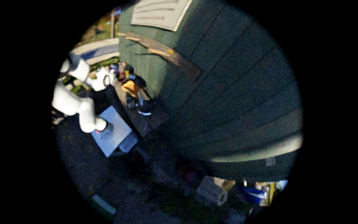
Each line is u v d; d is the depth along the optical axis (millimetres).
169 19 180
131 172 899
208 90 357
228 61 207
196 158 921
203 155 748
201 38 206
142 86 745
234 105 294
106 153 406
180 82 454
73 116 554
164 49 342
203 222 601
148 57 499
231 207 984
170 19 178
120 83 679
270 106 153
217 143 508
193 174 948
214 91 336
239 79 218
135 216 408
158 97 744
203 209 876
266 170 329
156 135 1439
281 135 124
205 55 255
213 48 210
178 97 545
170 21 189
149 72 614
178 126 775
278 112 125
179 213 717
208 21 125
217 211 871
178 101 570
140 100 518
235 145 391
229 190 1387
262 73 129
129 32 394
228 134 399
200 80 356
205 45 221
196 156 884
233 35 118
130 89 699
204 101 413
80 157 446
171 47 327
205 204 976
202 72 318
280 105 109
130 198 617
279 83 84
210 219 676
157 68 513
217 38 167
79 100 144
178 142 1021
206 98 392
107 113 551
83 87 864
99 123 325
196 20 145
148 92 553
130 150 1074
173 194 956
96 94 1079
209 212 833
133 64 750
